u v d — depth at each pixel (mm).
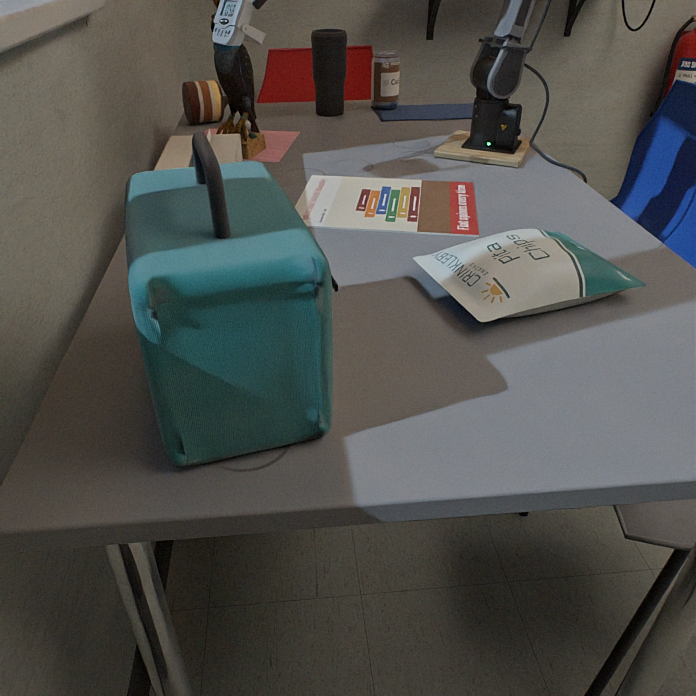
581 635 1116
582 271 653
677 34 1959
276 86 1884
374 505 443
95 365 588
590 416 519
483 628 1129
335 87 1349
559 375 568
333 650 1097
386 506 445
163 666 635
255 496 449
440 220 871
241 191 506
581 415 521
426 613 1155
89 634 793
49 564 681
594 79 2102
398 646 1102
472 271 667
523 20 1016
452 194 958
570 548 1274
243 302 401
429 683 1047
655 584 851
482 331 632
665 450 485
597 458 478
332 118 1372
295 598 1184
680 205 1407
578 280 647
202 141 453
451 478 462
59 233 766
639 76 2109
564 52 2042
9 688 575
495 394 545
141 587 558
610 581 1208
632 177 1538
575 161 2265
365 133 1266
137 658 999
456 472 467
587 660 1078
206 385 426
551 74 2079
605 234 832
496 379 564
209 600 1182
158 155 1410
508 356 594
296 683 1049
